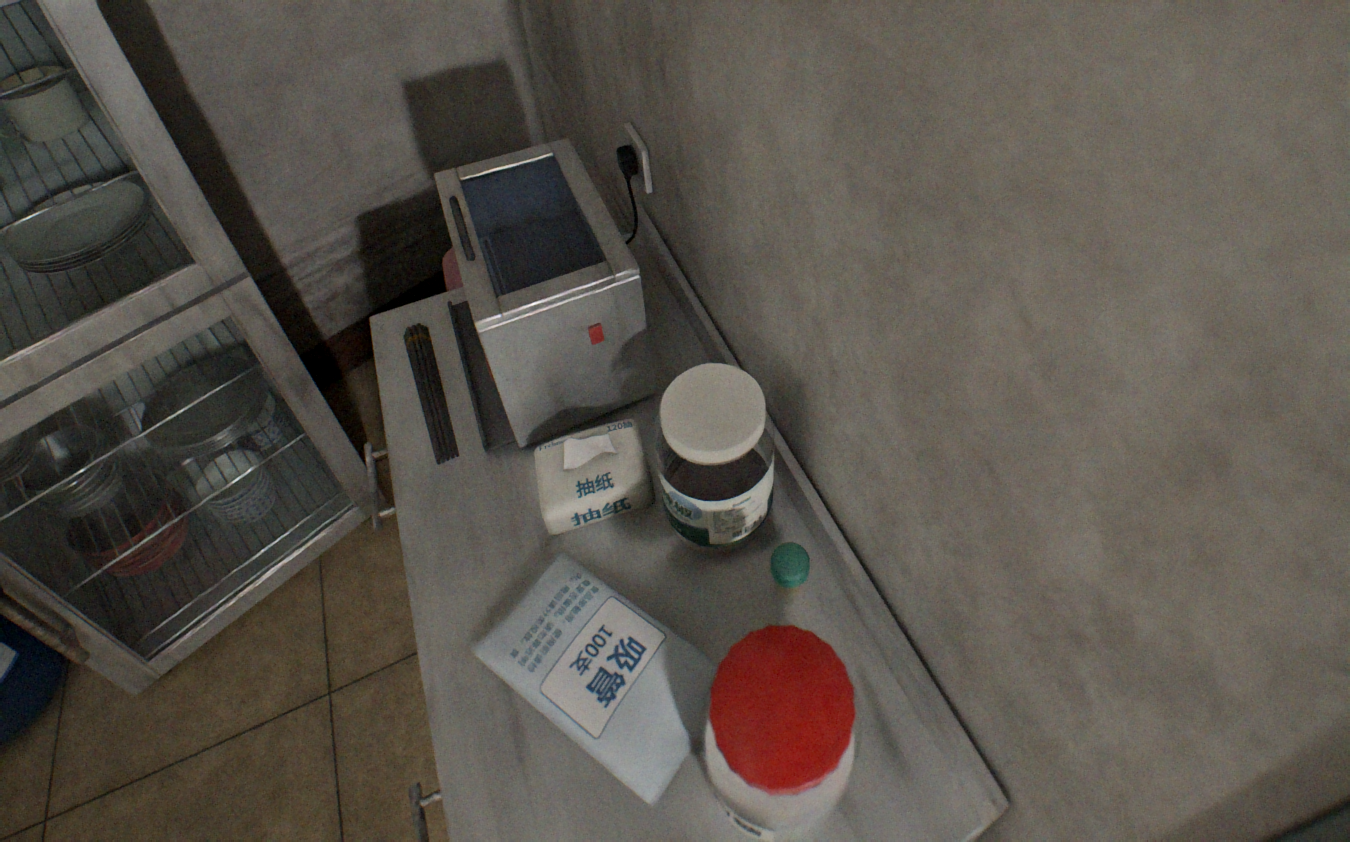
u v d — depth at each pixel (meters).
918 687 0.690
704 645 0.764
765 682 0.564
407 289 2.034
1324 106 0.246
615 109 1.230
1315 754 0.319
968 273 0.461
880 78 0.488
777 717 0.545
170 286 1.086
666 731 0.678
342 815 1.239
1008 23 0.369
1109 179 0.340
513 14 1.940
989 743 0.626
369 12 1.639
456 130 1.950
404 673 1.423
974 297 0.463
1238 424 0.312
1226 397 0.314
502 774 0.669
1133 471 0.378
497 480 0.905
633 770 0.651
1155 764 0.426
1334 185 0.250
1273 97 0.261
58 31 0.864
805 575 0.753
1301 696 0.319
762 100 0.672
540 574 0.803
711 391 0.776
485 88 1.967
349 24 1.615
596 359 0.906
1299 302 0.273
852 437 0.708
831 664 0.575
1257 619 0.330
